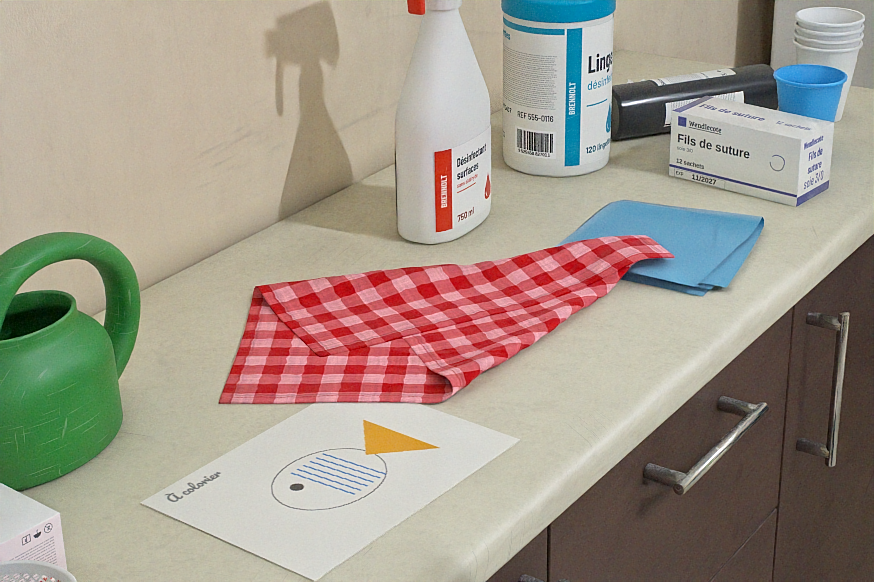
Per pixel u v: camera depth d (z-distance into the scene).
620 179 1.601
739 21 2.297
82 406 1.101
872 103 1.801
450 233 1.459
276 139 1.493
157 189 1.375
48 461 1.089
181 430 1.161
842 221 1.495
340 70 1.551
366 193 1.577
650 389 1.207
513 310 1.326
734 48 2.303
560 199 1.555
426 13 1.419
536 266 1.384
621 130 1.681
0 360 1.068
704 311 1.326
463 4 1.703
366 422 1.165
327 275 1.402
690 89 1.701
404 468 1.107
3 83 1.212
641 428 1.185
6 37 1.205
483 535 1.035
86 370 1.101
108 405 1.130
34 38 1.227
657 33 2.092
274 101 1.479
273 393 1.206
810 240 1.456
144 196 1.364
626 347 1.269
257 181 1.483
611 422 1.163
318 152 1.550
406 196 1.447
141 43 1.322
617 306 1.337
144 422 1.173
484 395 1.202
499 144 1.698
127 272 1.173
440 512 1.058
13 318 1.144
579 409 1.180
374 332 1.294
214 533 1.038
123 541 1.033
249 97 1.449
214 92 1.409
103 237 1.334
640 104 1.678
